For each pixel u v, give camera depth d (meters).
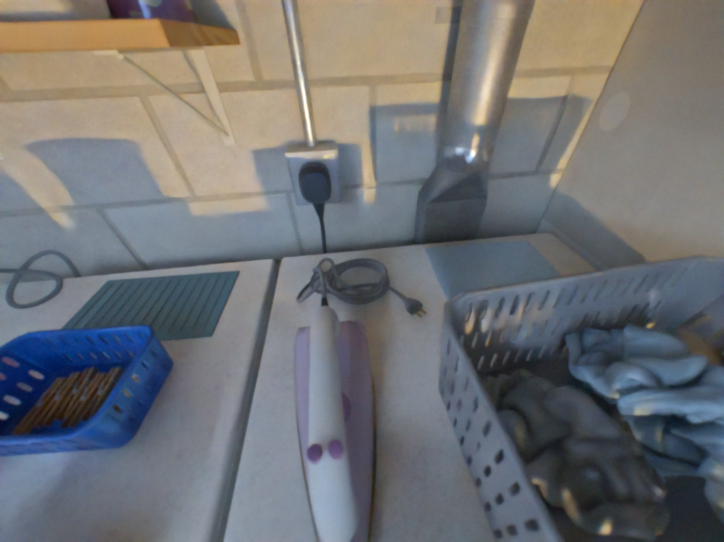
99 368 0.407
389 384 0.381
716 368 0.243
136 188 0.552
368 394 0.323
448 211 0.608
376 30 0.437
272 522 0.274
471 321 0.313
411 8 0.425
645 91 0.467
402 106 0.514
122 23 0.219
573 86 0.531
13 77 0.419
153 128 0.487
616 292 0.331
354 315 0.478
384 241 0.724
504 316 0.319
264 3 0.400
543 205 0.712
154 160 0.522
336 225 0.672
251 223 0.638
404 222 0.692
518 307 0.314
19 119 0.454
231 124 0.498
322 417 0.220
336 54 0.450
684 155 0.423
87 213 0.573
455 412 0.302
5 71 0.413
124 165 0.521
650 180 0.473
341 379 0.311
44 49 0.223
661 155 0.454
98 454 0.324
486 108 0.437
